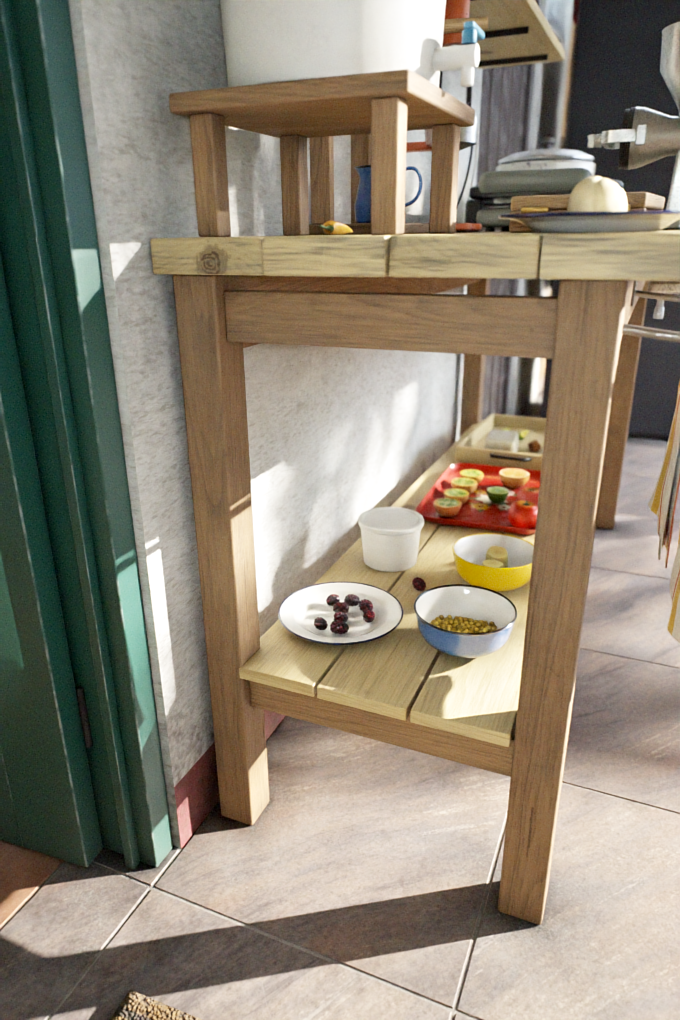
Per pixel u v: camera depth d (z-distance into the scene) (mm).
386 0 723
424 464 2083
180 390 938
